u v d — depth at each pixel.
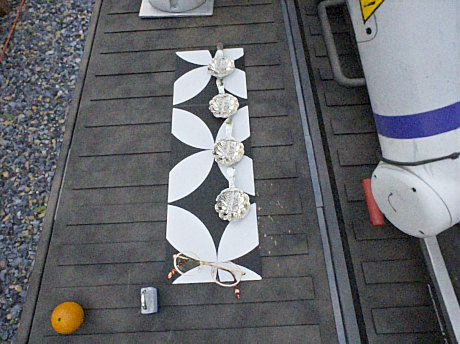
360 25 0.303
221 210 0.613
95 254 0.594
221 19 0.873
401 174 0.334
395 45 0.283
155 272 0.579
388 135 0.335
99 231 0.618
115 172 0.671
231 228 0.604
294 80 0.770
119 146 0.700
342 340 0.522
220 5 0.900
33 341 0.535
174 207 0.628
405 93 0.297
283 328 0.526
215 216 0.616
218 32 0.856
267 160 0.674
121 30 0.870
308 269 0.571
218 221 0.611
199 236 0.599
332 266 0.576
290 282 0.558
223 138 0.680
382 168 0.361
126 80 0.791
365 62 0.321
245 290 0.555
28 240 1.454
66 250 0.600
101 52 0.834
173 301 0.552
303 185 0.645
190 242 0.595
